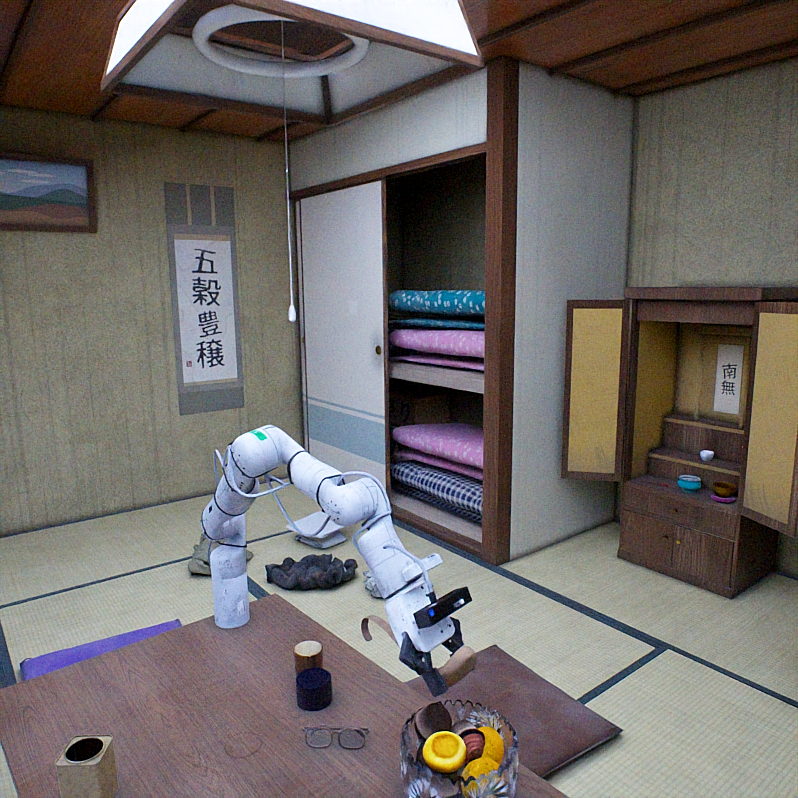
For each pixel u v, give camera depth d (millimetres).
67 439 3303
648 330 2740
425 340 3243
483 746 1109
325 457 3922
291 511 3502
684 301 2502
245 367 3864
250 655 1551
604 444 2768
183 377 3636
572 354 2736
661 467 2829
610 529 3187
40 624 2322
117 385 3422
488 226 2584
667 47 2329
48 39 2172
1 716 1320
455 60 1027
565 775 1578
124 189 3310
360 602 2481
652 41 2215
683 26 2118
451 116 2706
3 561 2869
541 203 2653
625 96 2908
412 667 993
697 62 2487
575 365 2741
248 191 3726
